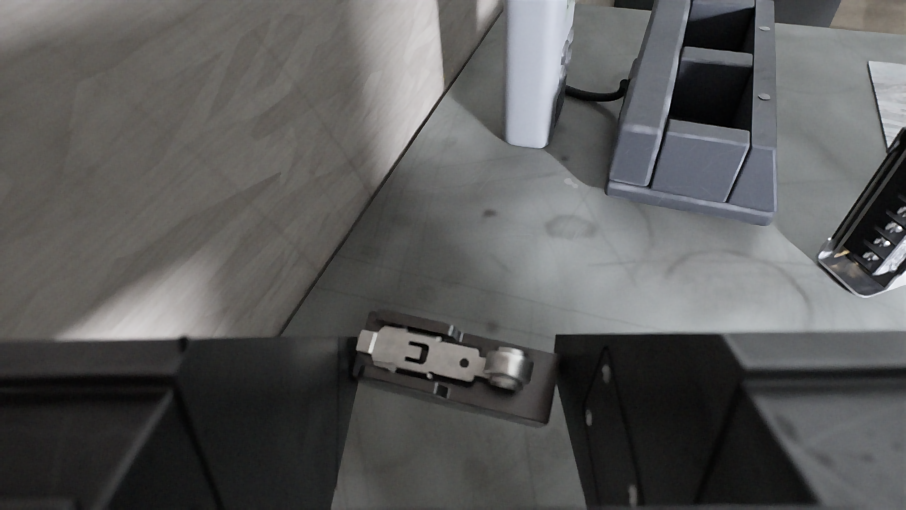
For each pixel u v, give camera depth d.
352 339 0.134
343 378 0.123
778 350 0.051
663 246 0.293
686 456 0.061
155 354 0.051
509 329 0.263
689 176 0.284
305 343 0.093
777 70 0.402
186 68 0.183
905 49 0.411
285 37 0.227
